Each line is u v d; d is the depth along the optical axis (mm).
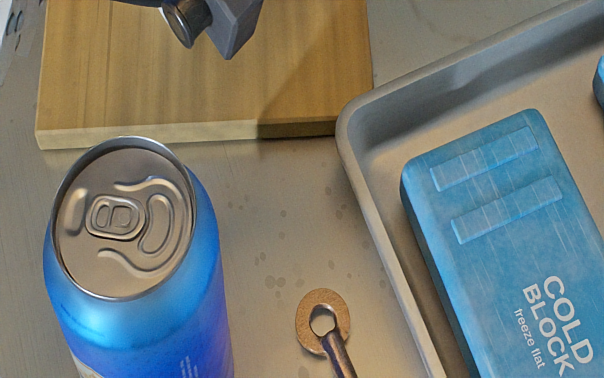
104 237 323
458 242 427
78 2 505
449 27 518
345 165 449
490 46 479
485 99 494
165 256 321
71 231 326
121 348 321
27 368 431
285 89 482
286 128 478
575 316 412
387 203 468
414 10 523
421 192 439
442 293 430
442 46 512
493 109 493
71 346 341
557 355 405
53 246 318
